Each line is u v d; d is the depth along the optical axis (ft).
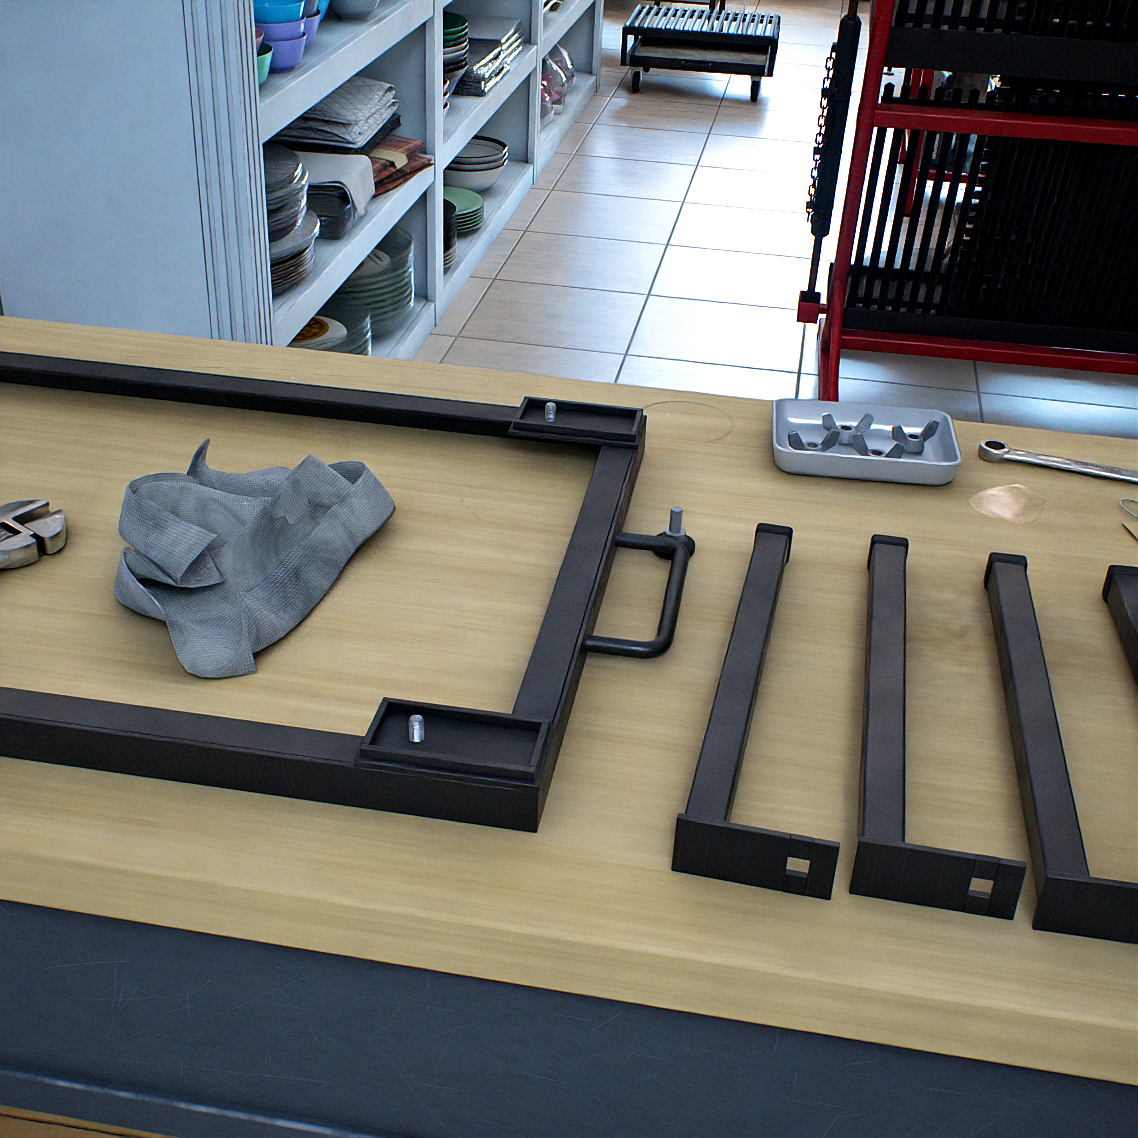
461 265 12.393
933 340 11.168
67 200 7.673
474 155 14.219
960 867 2.211
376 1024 2.550
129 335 4.007
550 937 2.185
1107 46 9.311
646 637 2.857
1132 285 10.844
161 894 2.284
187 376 3.598
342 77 8.751
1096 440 3.683
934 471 3.394
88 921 2.548
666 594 2.896
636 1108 2.540
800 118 17.733
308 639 2.806
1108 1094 2.332
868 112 9.779
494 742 2.406
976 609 2.990
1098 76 9.466
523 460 3.470
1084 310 10.851
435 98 10.849
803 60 20.409
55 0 7.161
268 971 2.531
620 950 2.173
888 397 10.946
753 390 10.959
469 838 2.350
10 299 8.022
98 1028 2.686
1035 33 9.510
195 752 2.400
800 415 3.658
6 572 2.966
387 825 2.368
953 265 10.730
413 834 2.353
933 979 2.133
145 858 2.282
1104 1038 2.093
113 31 7.186
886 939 2.197
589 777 2.490
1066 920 2.206
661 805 2.436
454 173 13.678
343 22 9.326
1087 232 10.355
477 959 2.234
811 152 16.487
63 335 3.990
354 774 2.367
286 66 8.103
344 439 3.527
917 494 3.402
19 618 2.828
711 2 19.767
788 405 3.652
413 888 2.250
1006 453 3.548
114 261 7.800
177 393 3.653
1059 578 3.106
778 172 15.778
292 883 2.249
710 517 3.271
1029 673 2.666
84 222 7.718
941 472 3.394
